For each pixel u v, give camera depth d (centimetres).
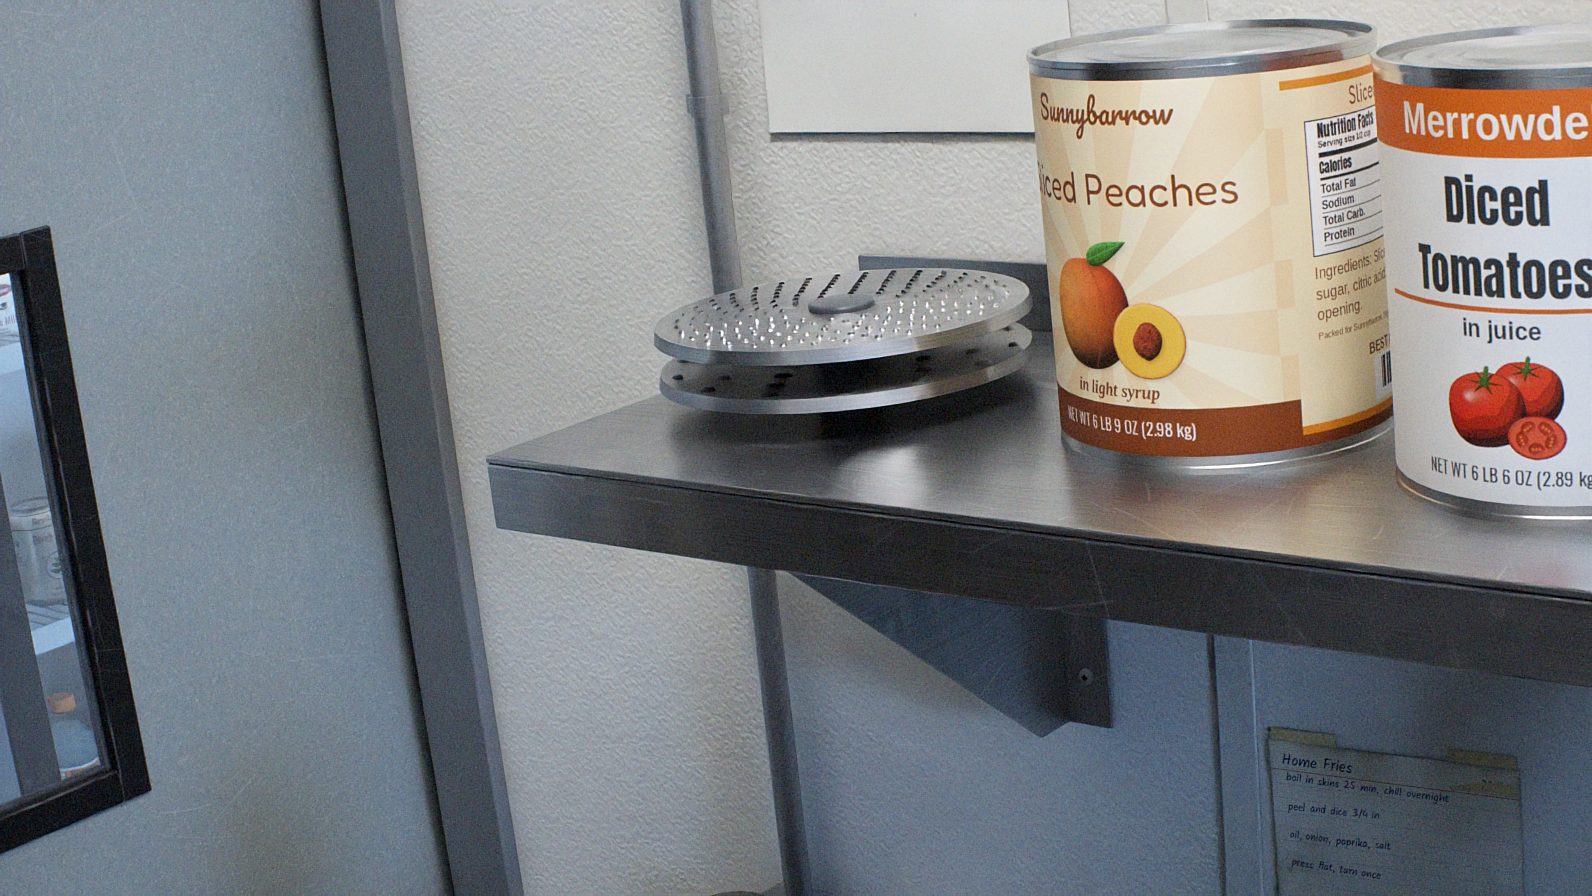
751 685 160.0
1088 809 144.5
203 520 167.9
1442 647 90.9
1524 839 125.6
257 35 167.5
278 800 174.8
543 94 158.1
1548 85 89.3
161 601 165.8
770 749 156.3
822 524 109.8
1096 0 129.5
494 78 160.7
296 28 170.0
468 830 181.6
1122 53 109.6
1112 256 105.8
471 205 165.3
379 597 180.4
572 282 160.9
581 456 121.2
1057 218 108.5
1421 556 92.3
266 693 173.3
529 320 164.5
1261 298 103.9
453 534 173.6
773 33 144.3
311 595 175.6
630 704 168.1
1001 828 149.3
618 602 166.2
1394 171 96.2
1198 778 138.7
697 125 146.4
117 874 164.5
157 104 161.9
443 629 177.1
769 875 163.7
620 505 117.9
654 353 157.8
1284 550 94.9
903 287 129.0
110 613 162.3
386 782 182.3
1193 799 139.3
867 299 125.1
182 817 168.4
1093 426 109.3
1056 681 141.6
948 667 133.6
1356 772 131.3
